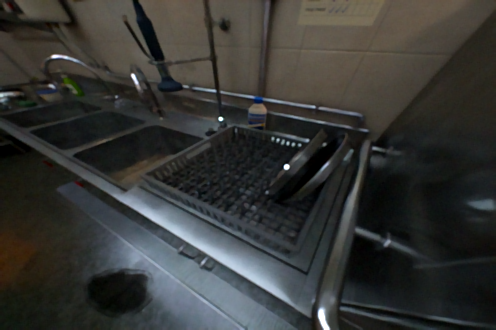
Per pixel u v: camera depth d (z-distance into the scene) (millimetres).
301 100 695
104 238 1196
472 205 144
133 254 1110
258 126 790
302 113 736
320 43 530
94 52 1116
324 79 599
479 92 220
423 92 426
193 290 967
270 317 928
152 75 1014
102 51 1069
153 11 711
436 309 127
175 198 507
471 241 129
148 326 837
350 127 665
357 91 579
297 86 661
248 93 790
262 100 692
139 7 396
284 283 344
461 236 138
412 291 153
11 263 1061
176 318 861
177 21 694
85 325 838
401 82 508
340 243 224
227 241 413
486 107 193
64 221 1301
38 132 937
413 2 394
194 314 874
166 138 1053
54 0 868
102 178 591
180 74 902
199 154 685
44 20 878
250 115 751
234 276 1013
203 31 675
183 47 772
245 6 550
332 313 167
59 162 662
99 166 853
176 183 569
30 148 2123
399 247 199
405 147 335
